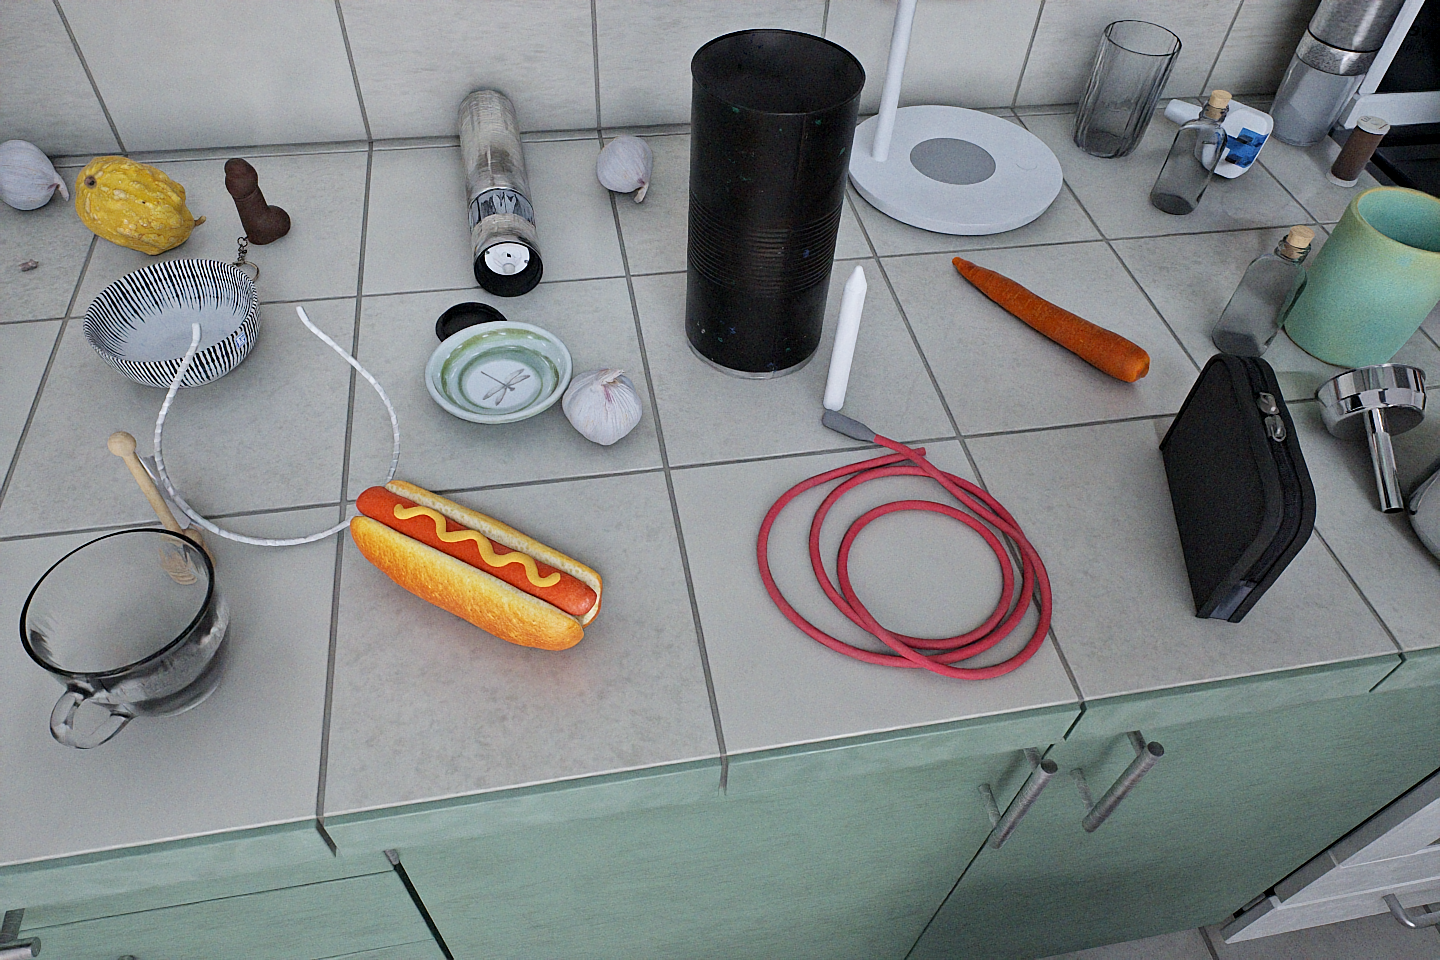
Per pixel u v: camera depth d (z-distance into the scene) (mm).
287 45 788
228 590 557
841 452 649
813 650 550
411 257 760
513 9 799
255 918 660
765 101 637
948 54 899
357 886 650
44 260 737
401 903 688
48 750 492
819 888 837
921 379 699
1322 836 1014
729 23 840
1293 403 703
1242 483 538
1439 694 752
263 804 479
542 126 880
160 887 596
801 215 592
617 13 816
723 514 610
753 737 514
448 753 501
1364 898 1209
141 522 586
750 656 546
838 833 742
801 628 555
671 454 641
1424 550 619
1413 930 1349
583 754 504
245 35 777
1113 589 587
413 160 847
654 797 520
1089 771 739
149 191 706
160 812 474
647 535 597
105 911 608
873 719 524
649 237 792
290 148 850
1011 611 574
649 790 512
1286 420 543
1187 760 761
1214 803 859
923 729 525
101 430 630
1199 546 580
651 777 501
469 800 488
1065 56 922
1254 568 536
